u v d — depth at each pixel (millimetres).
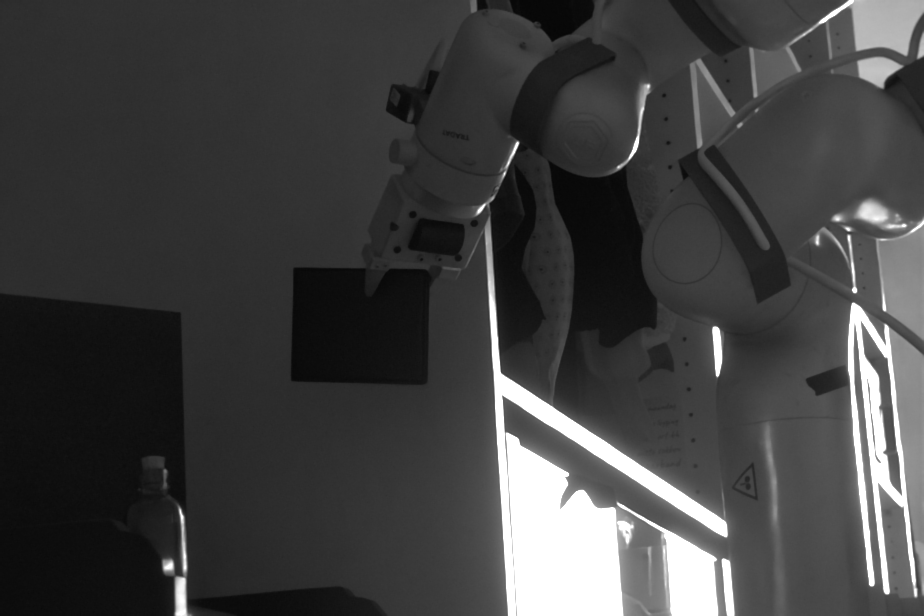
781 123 1452
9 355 1547
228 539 1833
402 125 1870
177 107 1938
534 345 2324
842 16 4923
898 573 4619
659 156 2844
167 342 1621
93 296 1921
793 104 1451
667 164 2838
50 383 1560
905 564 4619
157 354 1614
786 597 1470
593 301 2336
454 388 1804
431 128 1644
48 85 1981
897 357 6222
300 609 1768
